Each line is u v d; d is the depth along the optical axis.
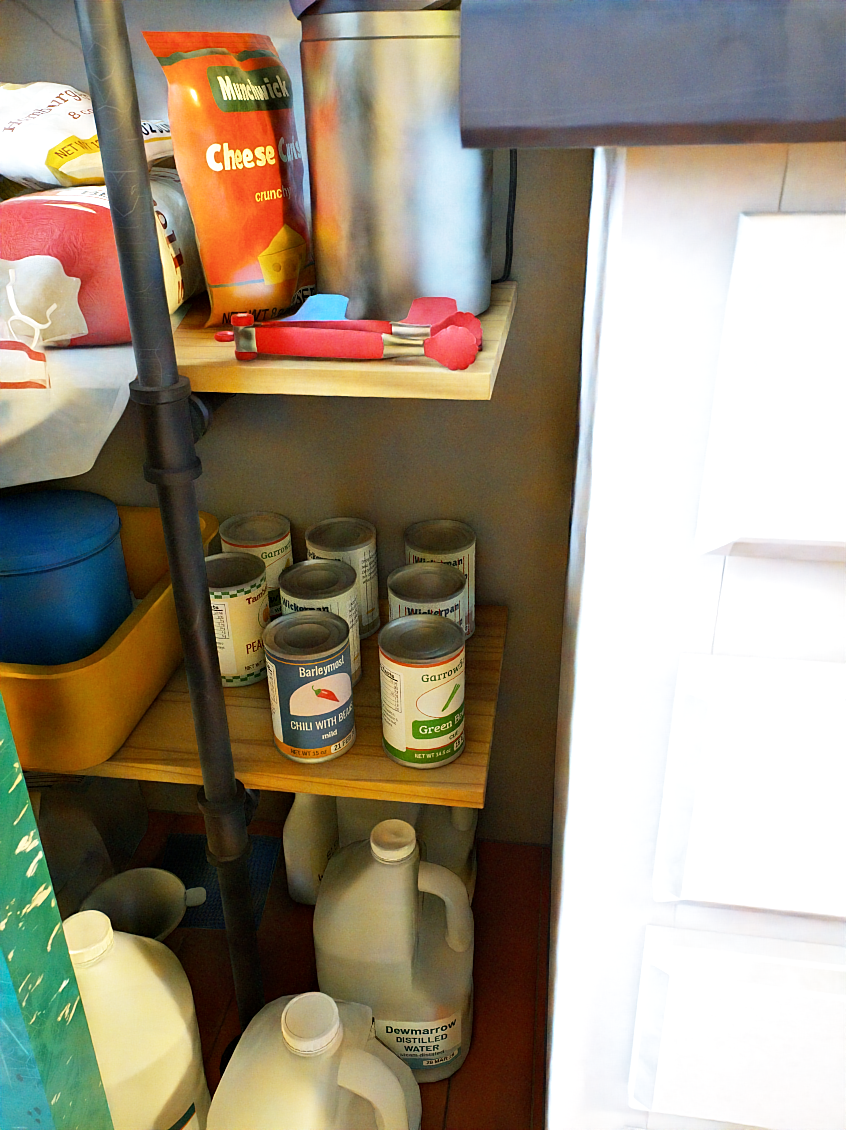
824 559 0.336
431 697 0.787
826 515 0.322
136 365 0.629
